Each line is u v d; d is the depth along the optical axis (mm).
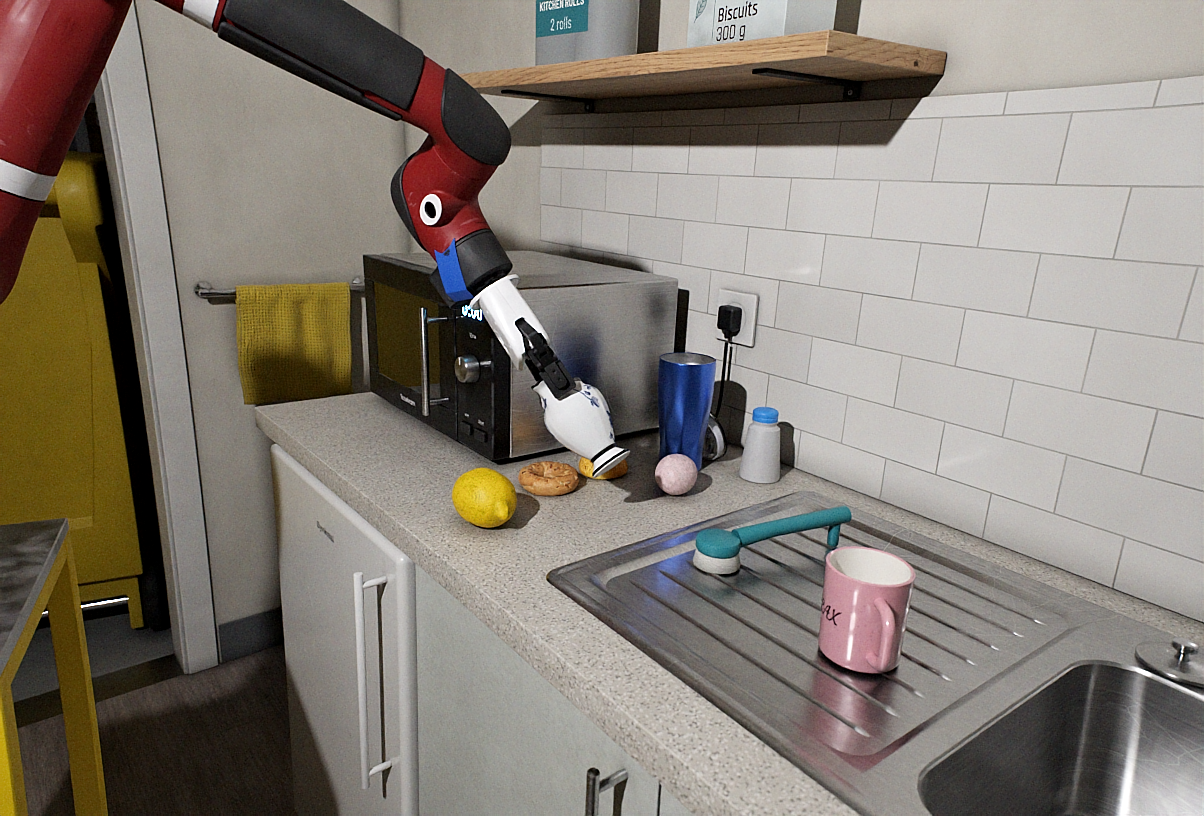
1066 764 827
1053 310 960
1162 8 856
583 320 1262
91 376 2134
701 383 1196
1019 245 979
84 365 2123
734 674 763
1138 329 897
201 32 1878
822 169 1174
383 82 867
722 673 753
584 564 941
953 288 1048
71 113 934
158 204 1898
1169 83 849
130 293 1983
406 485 1159
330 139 2098
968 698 740
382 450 1294
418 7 2038
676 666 757
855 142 1127
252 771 1892
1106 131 895
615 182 1537
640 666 761
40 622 2452
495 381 1191
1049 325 966
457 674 1036
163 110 1870
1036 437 996
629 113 1478
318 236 2139
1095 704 818
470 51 1883
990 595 935
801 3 1009
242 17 804
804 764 643
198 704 2111
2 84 886
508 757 955
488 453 1231
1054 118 931
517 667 906
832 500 1162
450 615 1028
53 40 897
